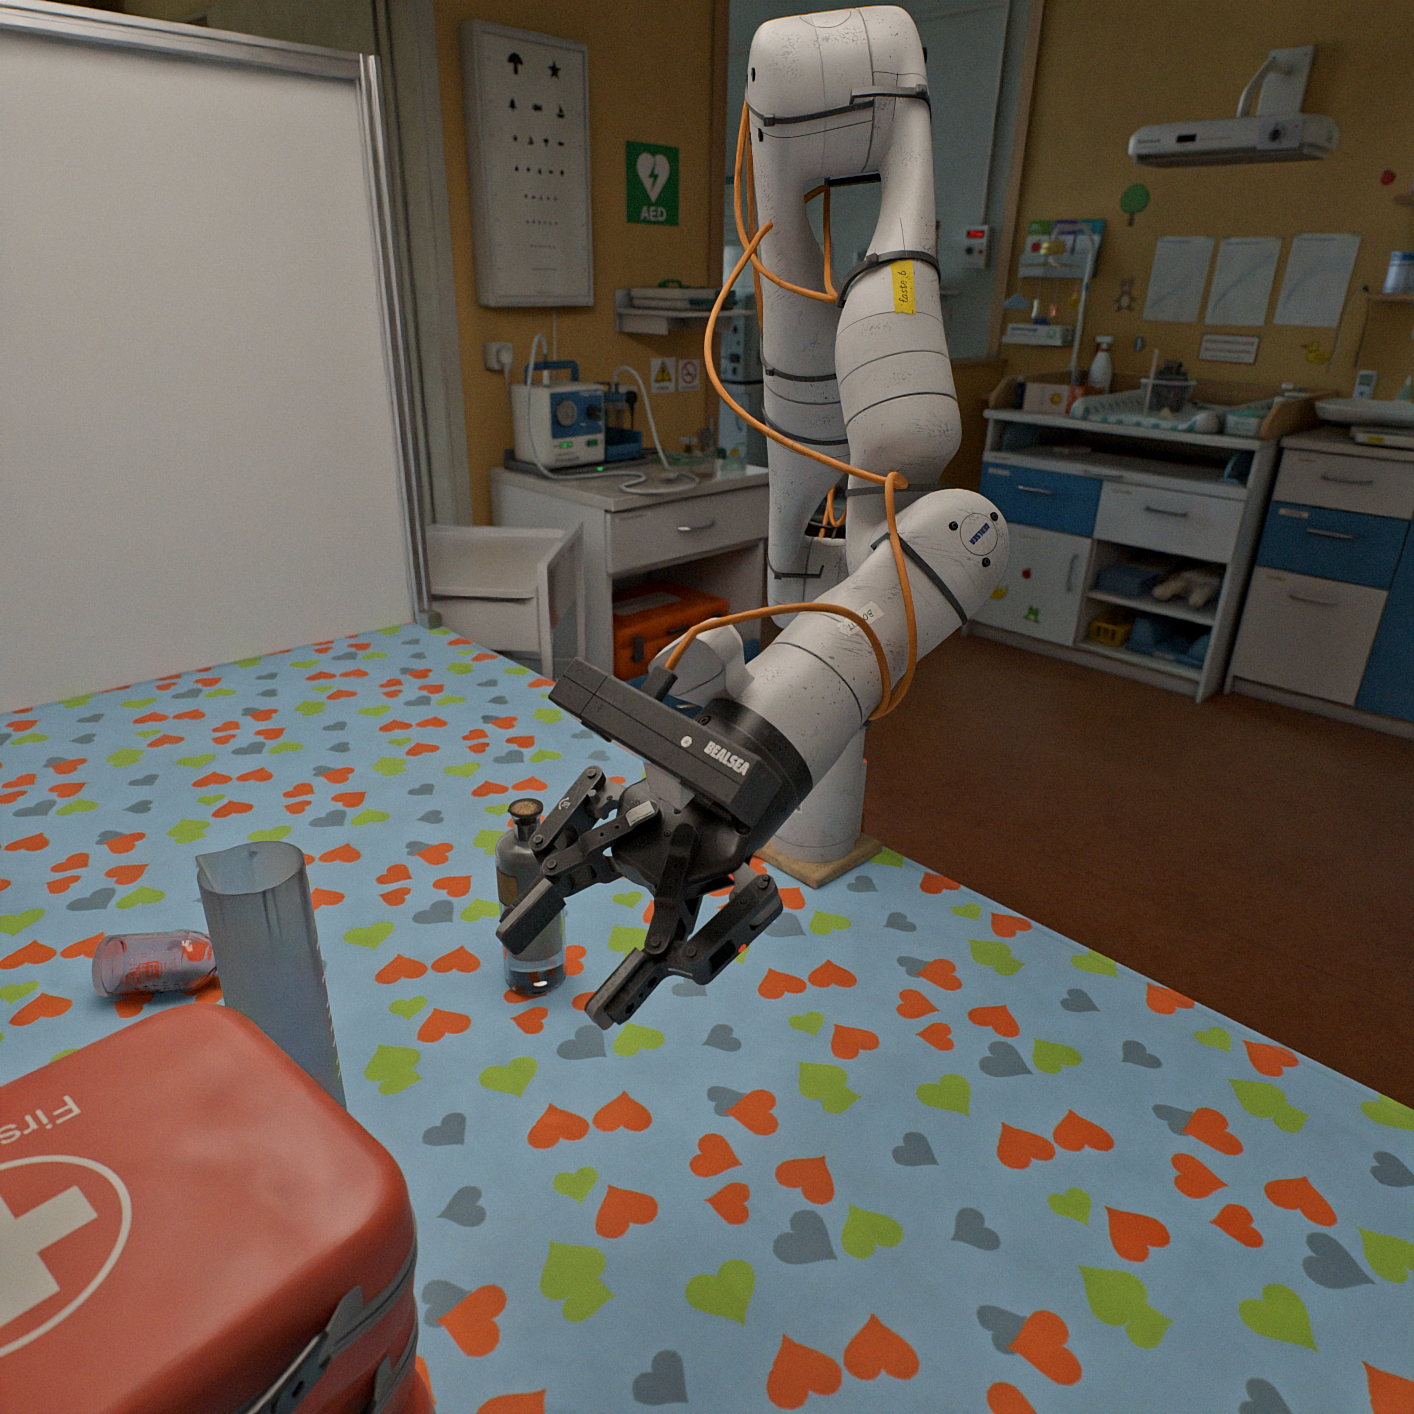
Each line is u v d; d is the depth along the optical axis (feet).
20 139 3.893
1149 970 6.937
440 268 7.858
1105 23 12.230
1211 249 12.086
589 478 8.300
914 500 2.079
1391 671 10.329
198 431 4.651
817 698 1.722
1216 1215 2.181
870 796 9.182
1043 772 9.698
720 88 9.265
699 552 8.580
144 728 4.350
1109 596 11.787
